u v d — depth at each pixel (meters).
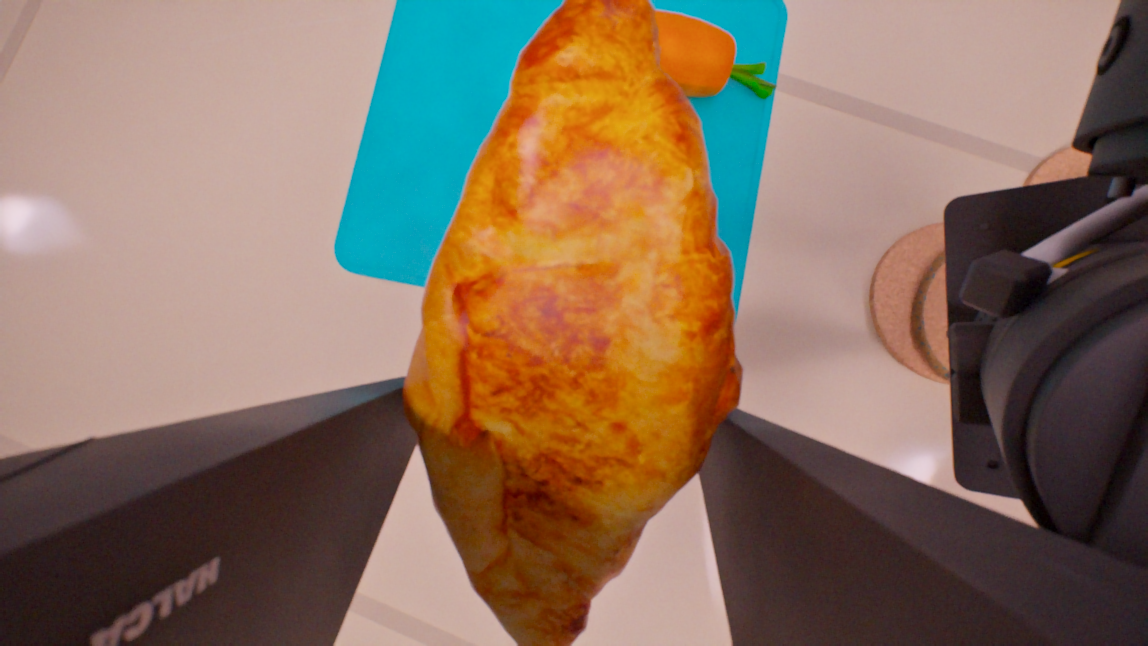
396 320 0.282
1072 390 0.064
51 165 0.311
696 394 0.072
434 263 0.073
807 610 0.052
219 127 0.305
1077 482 0.065
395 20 0.303
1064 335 0.069
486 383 0.074
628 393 0.072
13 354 0.298
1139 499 0.058
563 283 0.070
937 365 0.248
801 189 0.274
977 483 0.147
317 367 0.283
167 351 0.291
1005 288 0.091
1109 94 0.067
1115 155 0.067
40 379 0.295
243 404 0.283
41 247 0.305
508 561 0.085
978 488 0.147
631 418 0.073
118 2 0.321
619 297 0.070
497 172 0.068
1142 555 0.058
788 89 0.281
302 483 0.056
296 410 0.063
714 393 0.075
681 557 0.256
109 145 0.310
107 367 0.292
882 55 0.279
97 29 0.320
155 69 0.313
